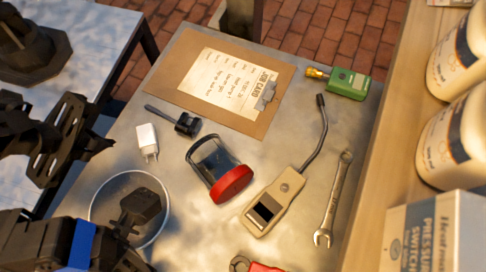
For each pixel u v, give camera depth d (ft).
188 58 2.313
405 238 0.684
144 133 1.960
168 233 1.769
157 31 6.215
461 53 0.817
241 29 2.501
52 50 2.489
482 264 0.499
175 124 1.962
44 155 1.316
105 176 1.937
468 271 0.496
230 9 2.347
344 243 0.836
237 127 2.041
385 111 0.964
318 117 2.060
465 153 0.669
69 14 2.766
